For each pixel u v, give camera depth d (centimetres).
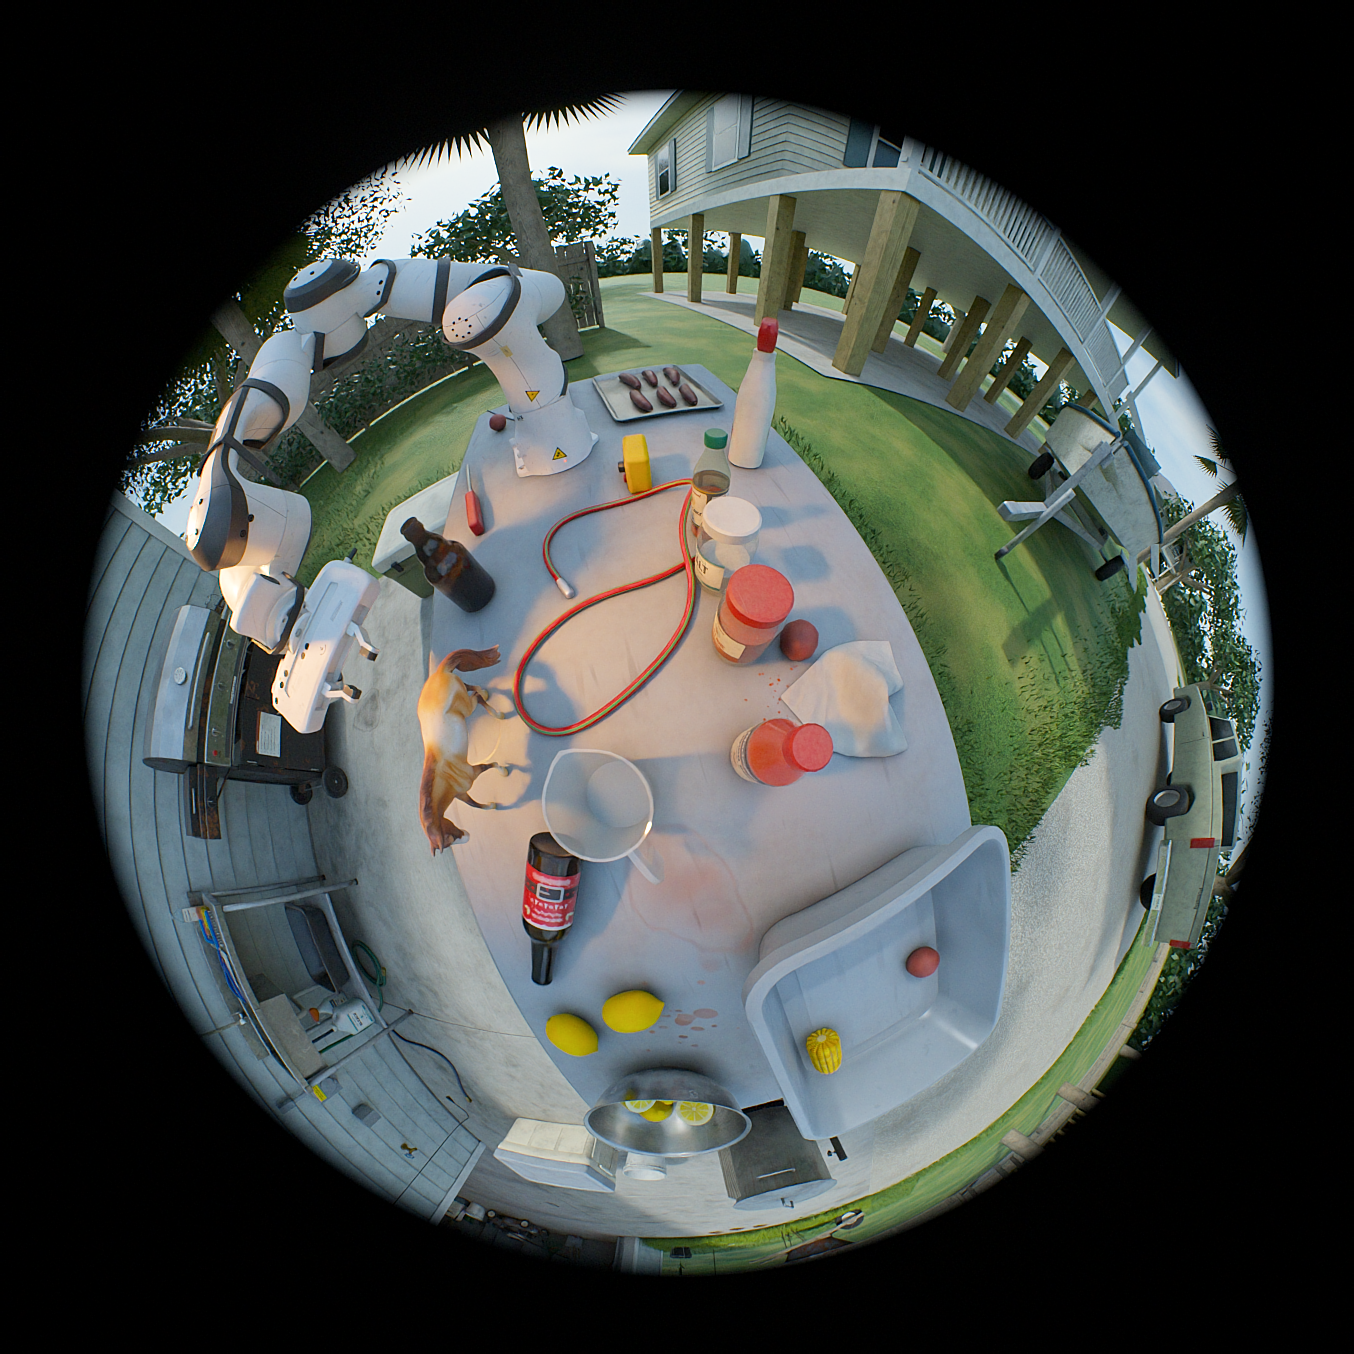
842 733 34.5
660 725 35.5
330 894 78.8
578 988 26.0
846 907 23.7
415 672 115.5
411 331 143.9
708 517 28.8
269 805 63.1
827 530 43.6
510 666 37.5
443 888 89.6
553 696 36.4
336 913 75.5
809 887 30.0
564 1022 21.5
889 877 25.1
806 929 23.0
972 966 17.5
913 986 23.0
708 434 26.3
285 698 15.6
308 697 17.4
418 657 117.6
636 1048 22.7
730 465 47.8
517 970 26.2
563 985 26.0
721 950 28.0
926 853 25.0
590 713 35.9
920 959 22.6
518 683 36.2
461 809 32.4
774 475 47.2
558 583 39.4
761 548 42.2
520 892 29.8
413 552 94.6
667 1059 22.0
